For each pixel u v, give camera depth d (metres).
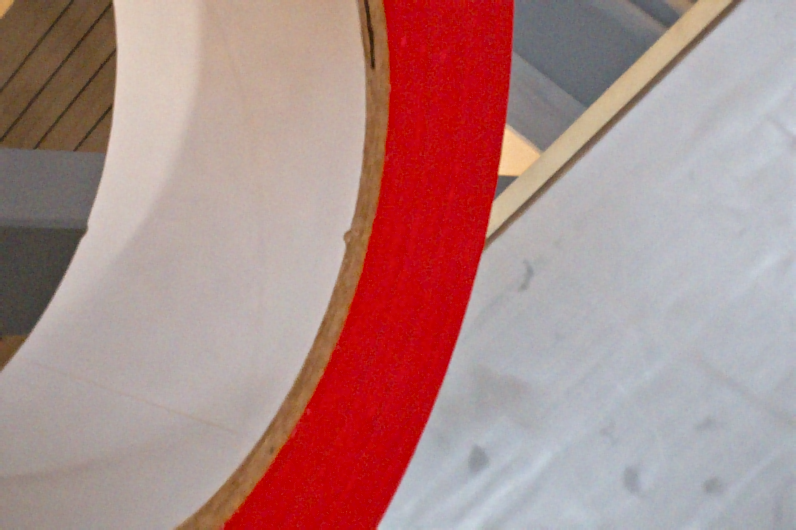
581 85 1.124
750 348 0.235
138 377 0.140
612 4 1.115
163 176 0.145
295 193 0.139
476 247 0.151
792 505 0.231
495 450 0.254
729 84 0.237
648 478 0.242
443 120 0.144
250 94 0.140
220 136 0.142
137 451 0.135
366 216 0.138
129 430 0.137
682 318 0.240
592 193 0.247
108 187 0.147
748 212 0.235
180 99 0.143
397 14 0.136
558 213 0.249
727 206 0.237
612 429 0.244
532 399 0.251
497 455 0.253
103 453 0.135
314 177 0.138
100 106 1.533
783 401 0.232
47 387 0.141
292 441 0.137
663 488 0.240
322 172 0.138
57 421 0.138
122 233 0.145
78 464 0.135
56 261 0.534
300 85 0.138
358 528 0.146
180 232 0.143
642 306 0.243
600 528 0.245
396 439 0.147
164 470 0.133
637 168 0.243
